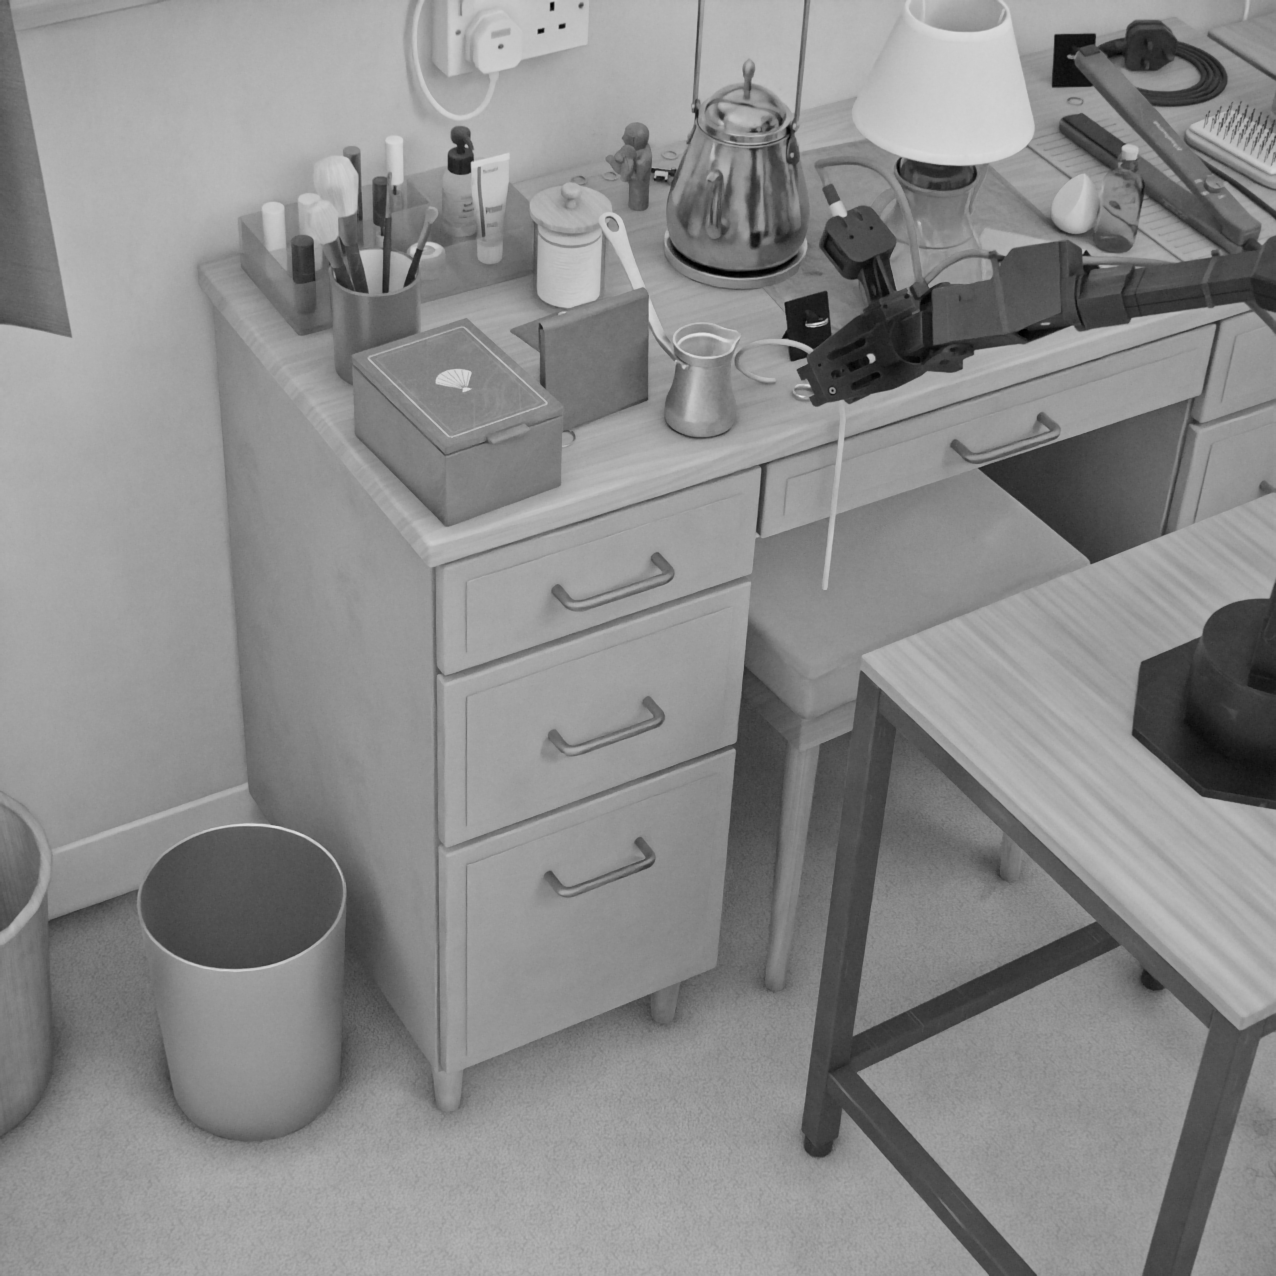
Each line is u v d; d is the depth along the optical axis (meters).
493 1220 2.502
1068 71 2.688
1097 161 2.573
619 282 2.374
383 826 2.426
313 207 2.117
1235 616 2.104
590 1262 2.469
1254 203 2.528
